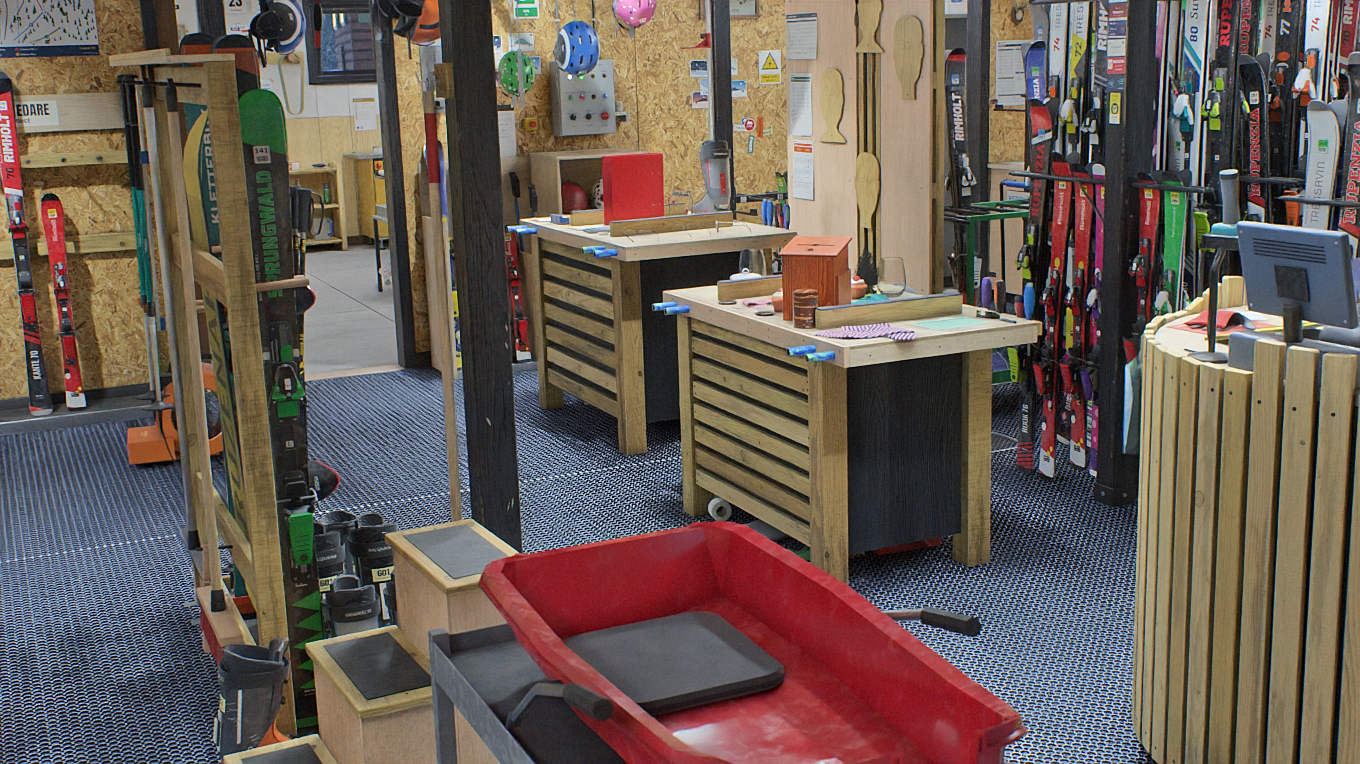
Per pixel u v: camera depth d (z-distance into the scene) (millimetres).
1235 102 5234
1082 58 5880
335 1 14055
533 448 6753
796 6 7251
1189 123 5353
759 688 1889
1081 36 5875
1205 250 5331
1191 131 5378
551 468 6415
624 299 6436
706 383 5515
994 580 4921
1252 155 5436
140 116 4270
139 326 7960
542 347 7425
